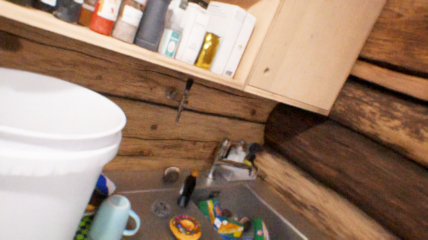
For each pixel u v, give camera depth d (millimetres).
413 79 1048
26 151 371
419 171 1054
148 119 1038
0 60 700
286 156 1457
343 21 1016
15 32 696
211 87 1178
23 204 401
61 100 622
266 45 819
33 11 469
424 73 1062
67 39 773
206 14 691
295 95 1023
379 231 1102
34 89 596
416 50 1059
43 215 429
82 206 507
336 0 939
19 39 704
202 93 1145
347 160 1186
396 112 1089
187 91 975
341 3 963
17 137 361
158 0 595
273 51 849
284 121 1436
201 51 724
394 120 1086
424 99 1050
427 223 975
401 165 1083
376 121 1135
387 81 1110
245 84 832
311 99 1105
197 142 1248
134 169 1092
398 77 1086
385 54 1131
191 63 715
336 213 1204
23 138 364
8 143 360
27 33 711
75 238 685
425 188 1005
